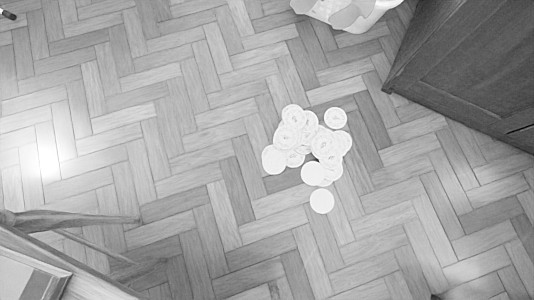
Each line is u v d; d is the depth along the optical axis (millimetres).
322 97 1241
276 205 1118
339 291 1043
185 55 1280
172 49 1287
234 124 1201
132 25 1315
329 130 1179
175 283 1039
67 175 1132
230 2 1358
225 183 1137
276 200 1123
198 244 1075
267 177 1146
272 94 1240
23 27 1300
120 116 1200
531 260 1085
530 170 1175
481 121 1090
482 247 1093
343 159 1173
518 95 908
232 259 1064
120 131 1183
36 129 1178
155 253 1064
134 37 1299
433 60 930
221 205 1114
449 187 1150
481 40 796
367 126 1210
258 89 1245
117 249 1065
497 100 968
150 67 1261
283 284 1045
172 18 1329
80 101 1213
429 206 1129
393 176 1157
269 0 1366
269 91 1246
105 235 1077
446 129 1215
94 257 1056
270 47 1300
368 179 1152
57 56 1266
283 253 1075
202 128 1193
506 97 938
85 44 1284
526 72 820
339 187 1141
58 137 1171
